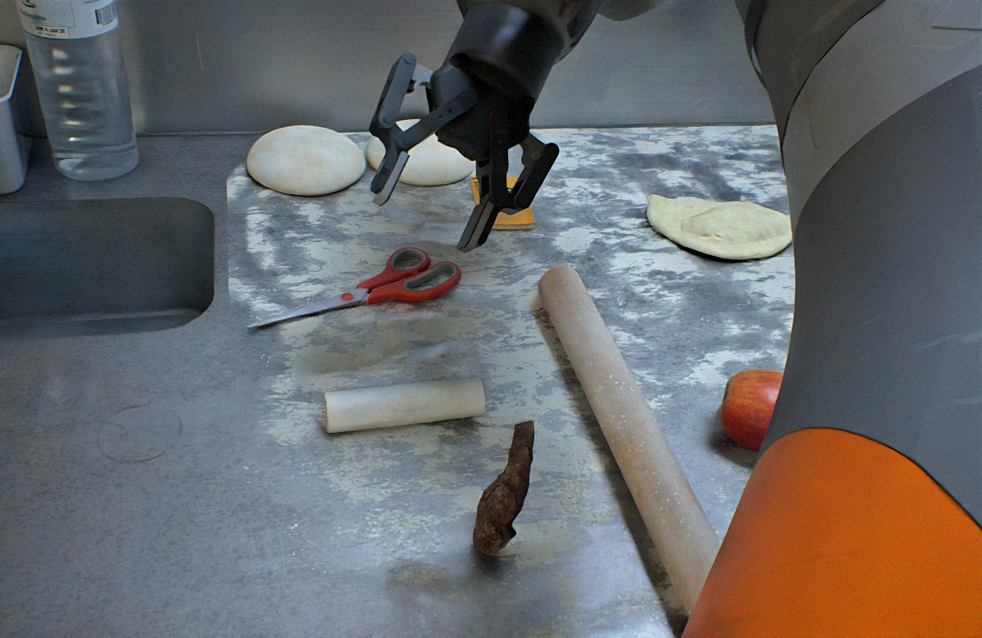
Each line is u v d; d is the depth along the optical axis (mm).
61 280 954
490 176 630
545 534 628
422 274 844
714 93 1176
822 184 207
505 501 611
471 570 599
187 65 986
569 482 669
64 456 640
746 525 163
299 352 754
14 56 923
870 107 195
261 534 604
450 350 778
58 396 686
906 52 190
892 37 195
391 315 808
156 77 987
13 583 556
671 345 815
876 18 201
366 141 1069
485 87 634
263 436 675
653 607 590
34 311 968
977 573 115
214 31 970
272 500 628
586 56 1097
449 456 678
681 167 1099
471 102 619
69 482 622
